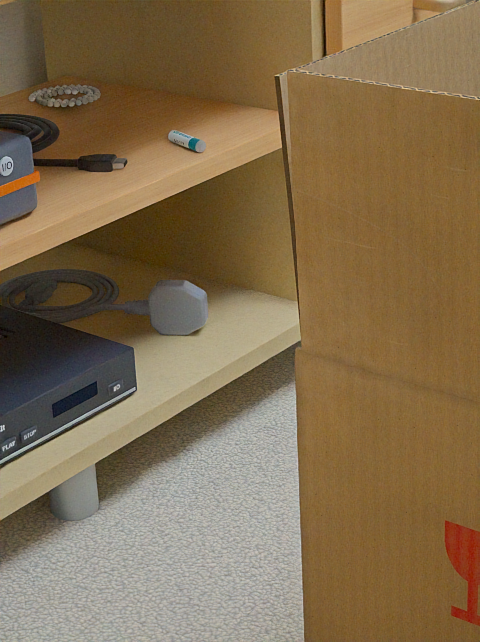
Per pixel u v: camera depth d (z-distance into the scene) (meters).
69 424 1.182
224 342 1.328
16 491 1.109
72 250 1.557
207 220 1.441
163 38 1.395
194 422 1.358
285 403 1.385
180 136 1.248
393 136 0.688
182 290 1.325
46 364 1.201
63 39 1.479
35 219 1.103
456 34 0.856
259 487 1.246
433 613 0.782
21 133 1.269
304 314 0.766
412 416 0.745
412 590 0.786
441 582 0.772
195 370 1.279
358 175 0.710
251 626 1.067
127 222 1.512
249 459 1.291
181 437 1.333
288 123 0.745
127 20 1.416
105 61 1.453
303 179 0.732
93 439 1.173
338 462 0.788
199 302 1.327
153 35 1.402
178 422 1.360
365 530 0.793
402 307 0.724
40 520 1.214
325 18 1.322
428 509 0.760
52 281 1.454
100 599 1.107
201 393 1.265
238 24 1.333
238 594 1.104
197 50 1.374
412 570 0.782
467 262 0.689
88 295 1.443
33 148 1.251
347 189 0.717
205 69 1.376
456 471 0.740
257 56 1.332
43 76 1.581
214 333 1.347
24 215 1.112
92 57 1.462
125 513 1.218
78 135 1.297
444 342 0.716
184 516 1.209
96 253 1.546
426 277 0.707
